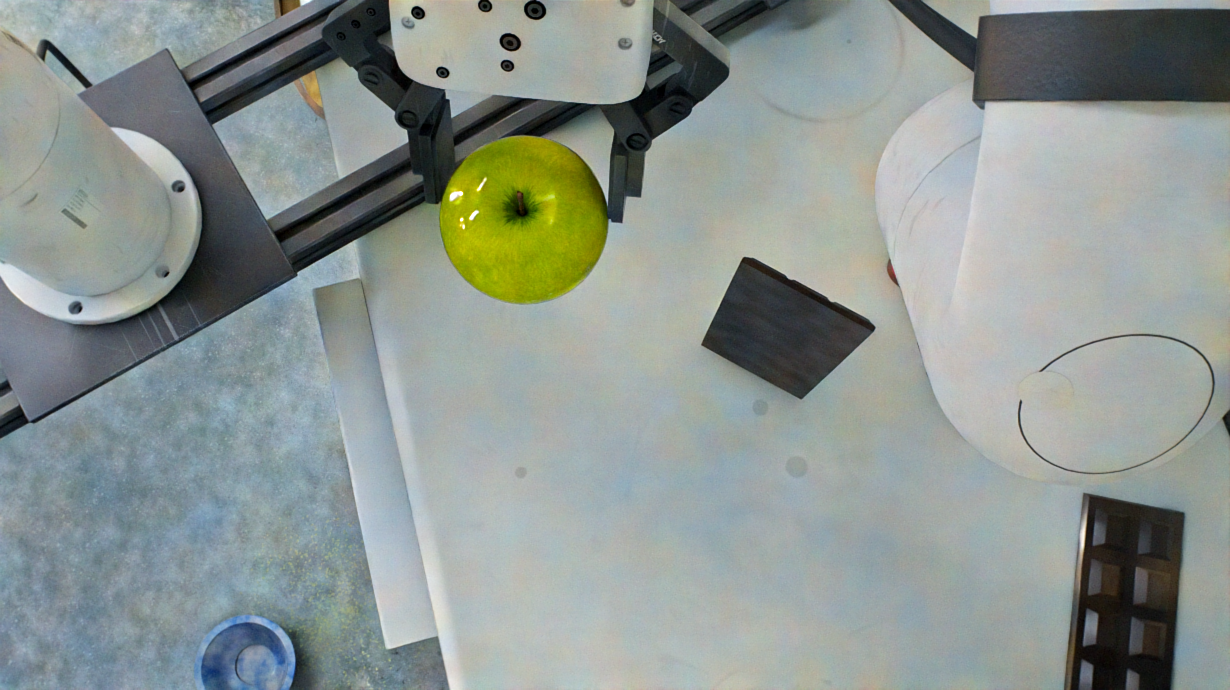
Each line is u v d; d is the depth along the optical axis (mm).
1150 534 674
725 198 729
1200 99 209
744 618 668
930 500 686
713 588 671
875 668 662
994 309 244
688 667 661
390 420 711
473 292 712
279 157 1637
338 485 1528
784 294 547
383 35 753
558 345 705
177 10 1690
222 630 1429
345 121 738
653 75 749
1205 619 671
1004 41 221
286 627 1483
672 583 672
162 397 1552
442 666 1475
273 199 1622
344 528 1515
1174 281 231
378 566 690
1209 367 244
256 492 1524
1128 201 222
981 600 672
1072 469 264
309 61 734
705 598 670
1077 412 252
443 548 675
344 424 710
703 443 692
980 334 249
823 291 716
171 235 669
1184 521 685
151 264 663
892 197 328
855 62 753
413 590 687
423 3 405
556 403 696
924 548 679
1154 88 209
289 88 1663
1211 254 228
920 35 759
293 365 1566
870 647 665
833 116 744
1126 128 216
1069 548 680
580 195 468
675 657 662
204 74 712
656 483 685
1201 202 221
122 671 1467
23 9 1686
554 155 470
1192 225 224
